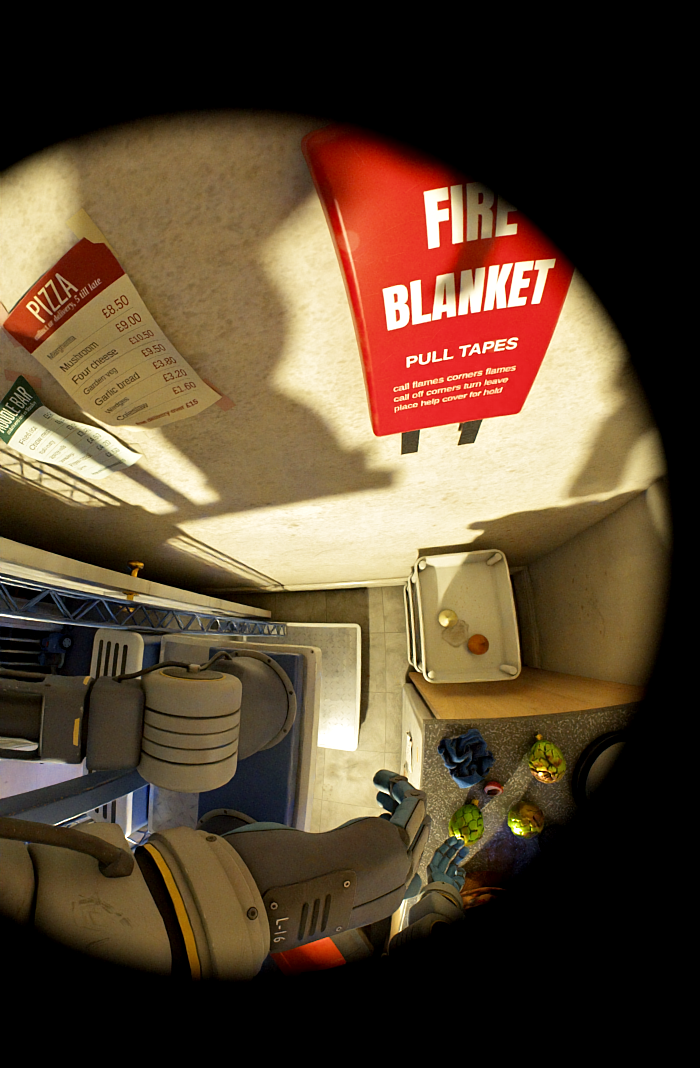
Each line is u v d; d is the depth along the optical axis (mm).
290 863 74
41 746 202
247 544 866
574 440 284
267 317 220
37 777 978
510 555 847
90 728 222
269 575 1294
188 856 67
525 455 343
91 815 458
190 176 114
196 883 57
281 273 180
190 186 120
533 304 126
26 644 4034
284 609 1618
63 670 2457
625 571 416
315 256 164
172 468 476
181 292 199
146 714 256
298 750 383
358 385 285
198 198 128
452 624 733
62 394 308
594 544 535
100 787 292
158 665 291
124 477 508
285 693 380
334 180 94
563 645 687
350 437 373
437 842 367
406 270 136
